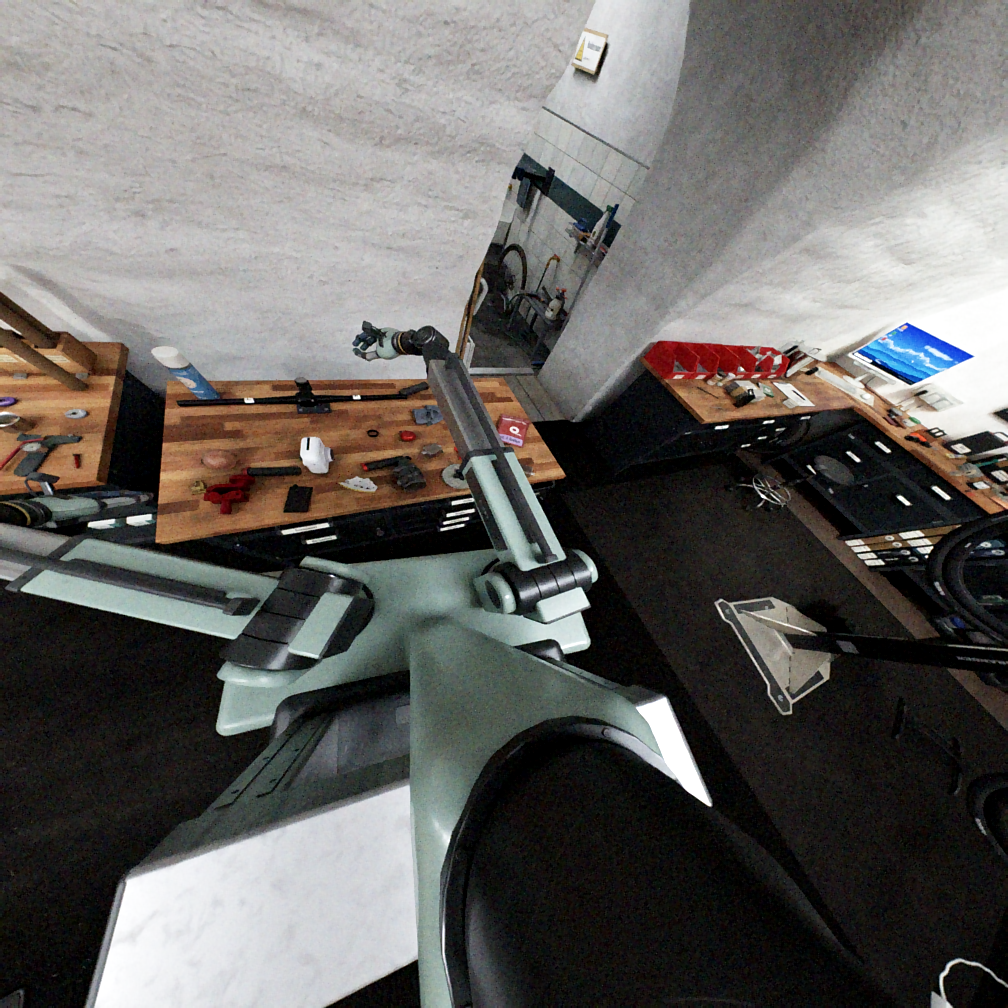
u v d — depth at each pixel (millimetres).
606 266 1843
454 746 82
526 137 663
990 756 1812
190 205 690
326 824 201
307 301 995
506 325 3181
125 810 941
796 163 1053
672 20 1558
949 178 967
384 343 665
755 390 1797
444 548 1671
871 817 1463
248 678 298
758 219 1190
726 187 1242
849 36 867
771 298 1567
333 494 850
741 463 2875
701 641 1749
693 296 1476
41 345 774
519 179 2448
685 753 277
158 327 967
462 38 504
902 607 2343
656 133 1756
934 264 1500
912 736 1755
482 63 539
